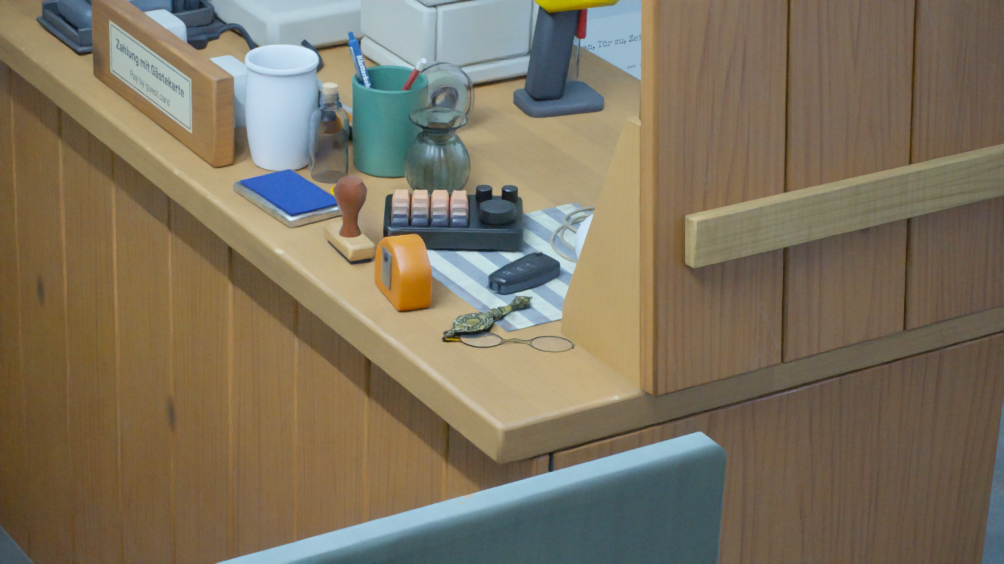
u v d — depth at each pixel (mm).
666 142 2274
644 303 2331
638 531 874
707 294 2345
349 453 2643
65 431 3311
